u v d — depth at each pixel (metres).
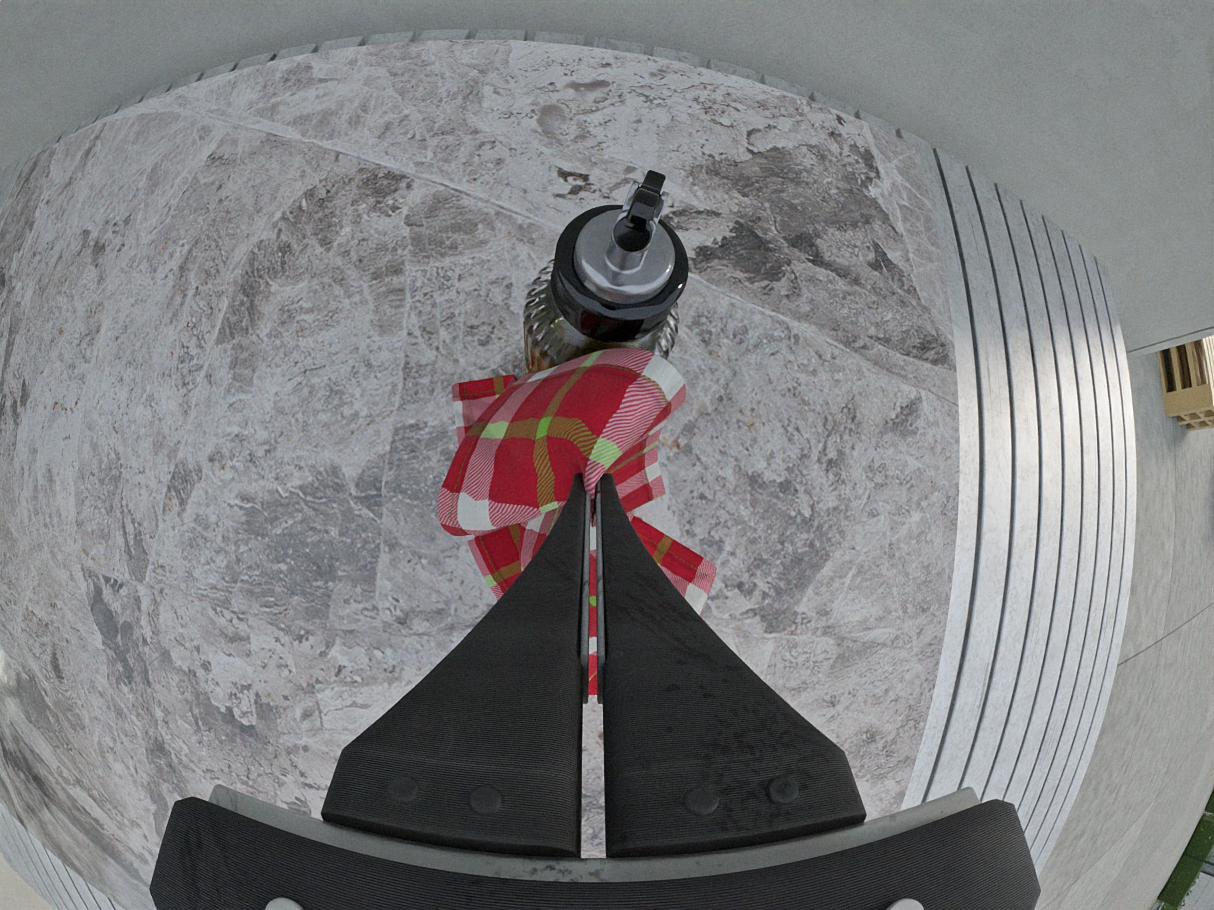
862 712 0.335
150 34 0.293
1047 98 0.379
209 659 0.270
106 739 0.236
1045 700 0.371
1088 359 0.420
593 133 0.342
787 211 0.359
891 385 0.359
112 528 0.262
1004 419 0.380
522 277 0.325
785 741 0.062
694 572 0.317
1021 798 0.367
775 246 0.354
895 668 0.341
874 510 0.348
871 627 0.340
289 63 0.311
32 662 0.221
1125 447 0.429
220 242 0.294
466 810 0.052
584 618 0.091
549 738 0.065
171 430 0.279
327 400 0.301
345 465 0.299
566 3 0.460
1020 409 0.385
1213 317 0.576
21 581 0.229
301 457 0.295
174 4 0.265
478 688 0.072
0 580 0.219
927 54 0.419
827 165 0.372
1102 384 0.423
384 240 0.314
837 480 0.345
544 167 0.334
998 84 0.409
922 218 0.384
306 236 0.305
